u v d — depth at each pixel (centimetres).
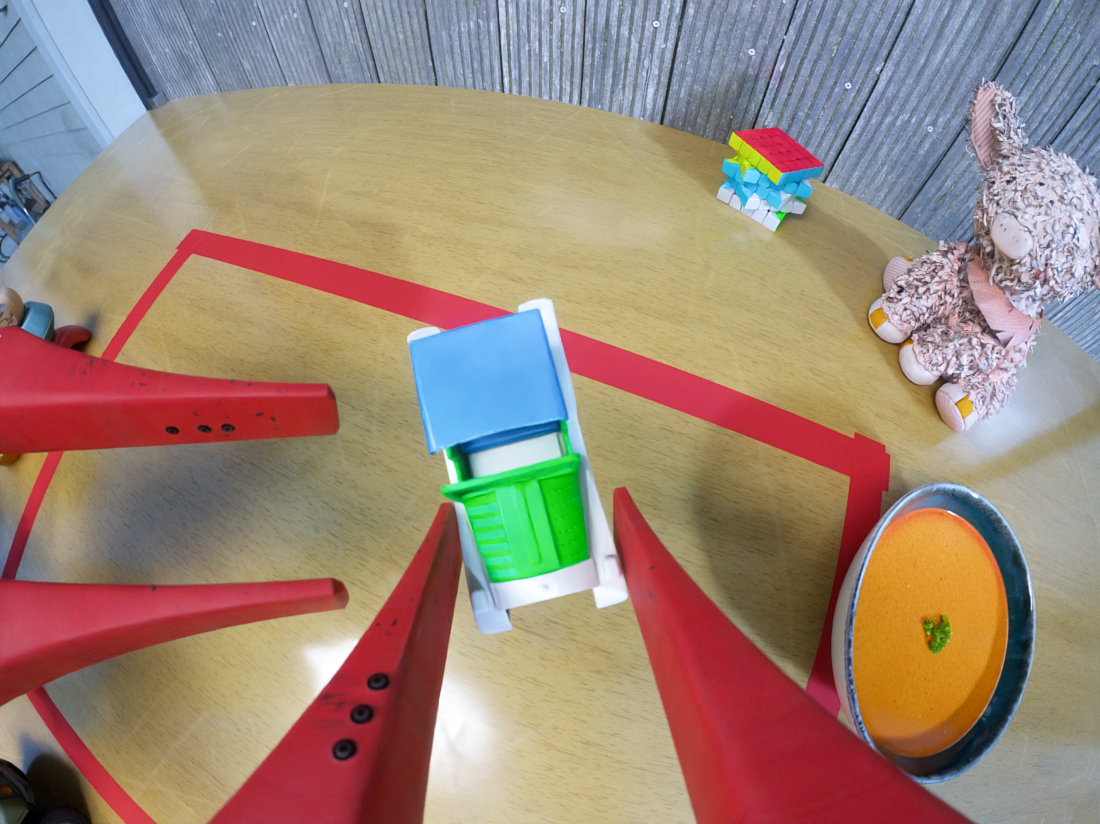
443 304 29.8
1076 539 22.5
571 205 34.2
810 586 22.5
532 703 20.1
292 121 42.3
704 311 30.0
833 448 26.0
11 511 21.5
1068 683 17.3
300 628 21.0
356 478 24.7
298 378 27.3
